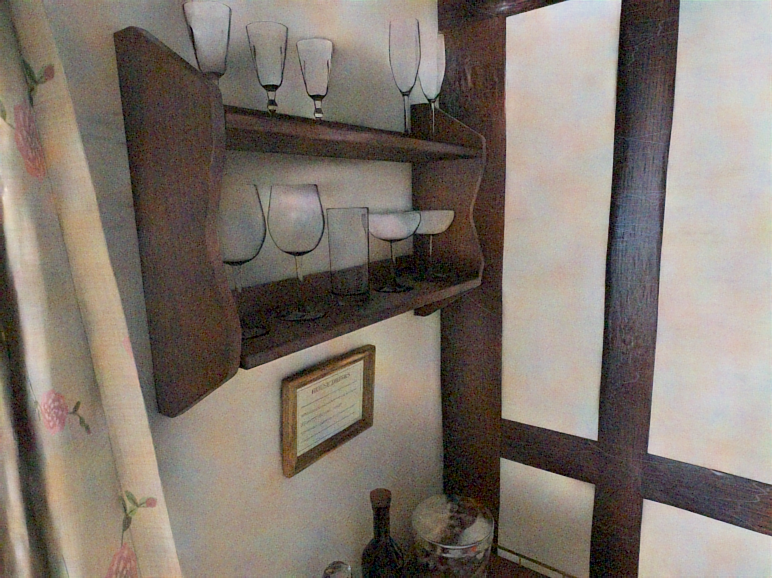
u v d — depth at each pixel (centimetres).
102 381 49.2
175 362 59.1
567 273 103.3
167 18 60.5
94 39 54.1
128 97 55.7
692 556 98.1
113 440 50.4
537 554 118.4
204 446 70.1
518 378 113.8
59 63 42.1
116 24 55.8
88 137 54.5
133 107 55.4
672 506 98.8
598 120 95.1
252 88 71.6
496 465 120.4
